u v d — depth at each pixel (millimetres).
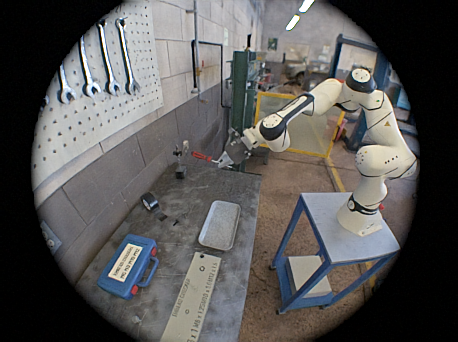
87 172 562
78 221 541
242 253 647
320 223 729
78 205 538
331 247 632
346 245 635
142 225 739
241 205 848
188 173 1055
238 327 447
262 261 1479
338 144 3392
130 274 519
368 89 564
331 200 844
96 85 495
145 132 854
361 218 644
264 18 6897
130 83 641
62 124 428
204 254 611
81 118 487
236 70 1227
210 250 655
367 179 568
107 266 532
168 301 501
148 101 800
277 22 6871
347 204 700
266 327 1060
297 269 1119
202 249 658
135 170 822
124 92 645
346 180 2428
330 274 1356
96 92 521
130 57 630
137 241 619
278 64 7897
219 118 2221
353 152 3107
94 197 604
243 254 644
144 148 866
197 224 753
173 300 504
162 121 986
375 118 565
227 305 499
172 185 962
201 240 670
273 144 674
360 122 2824
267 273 1390
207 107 1706
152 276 553
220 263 603
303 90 8156
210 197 890
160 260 614
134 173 818
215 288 541
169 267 594
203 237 686
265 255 1525
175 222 747
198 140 1607
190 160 1488
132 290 485
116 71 582
